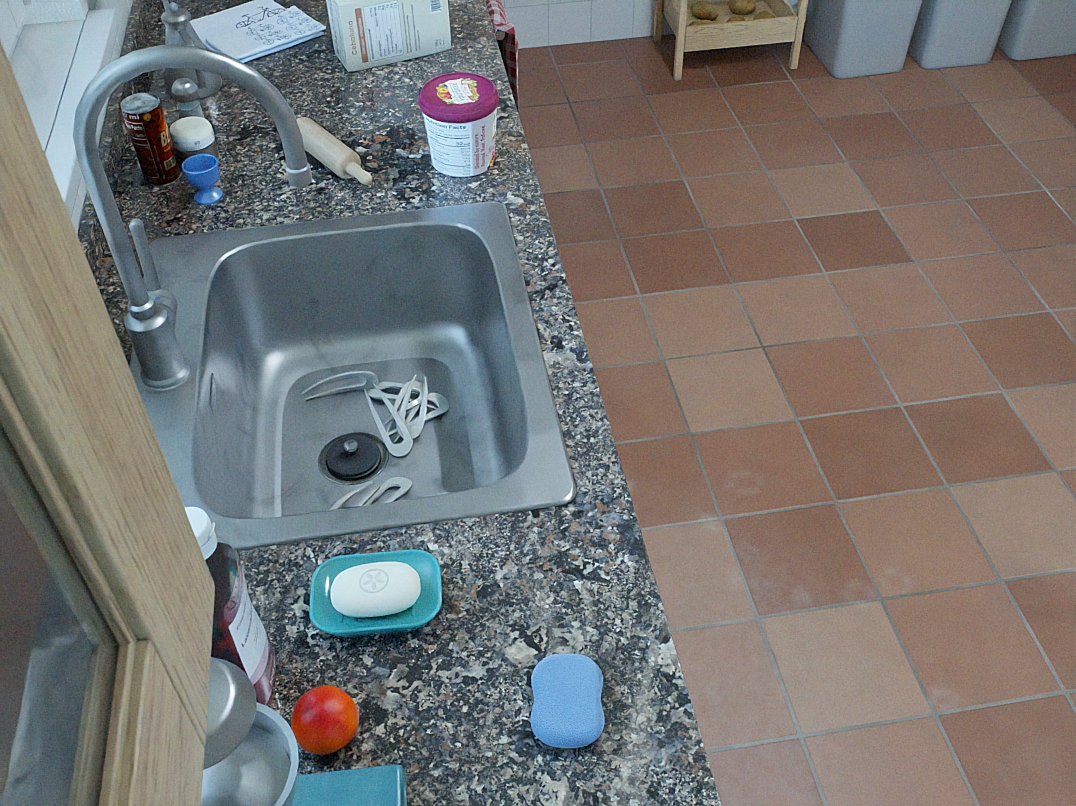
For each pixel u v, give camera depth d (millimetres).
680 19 3418
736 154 3245
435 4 1774
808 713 1933
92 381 300
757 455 2377
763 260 2874
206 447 1234
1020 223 2971
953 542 2198
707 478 2332
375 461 1412
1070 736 1893
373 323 1569
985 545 2191
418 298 1556
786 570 2156
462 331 1573
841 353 2608
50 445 265
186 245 1451
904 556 2175
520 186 1544
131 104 1497
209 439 1255
